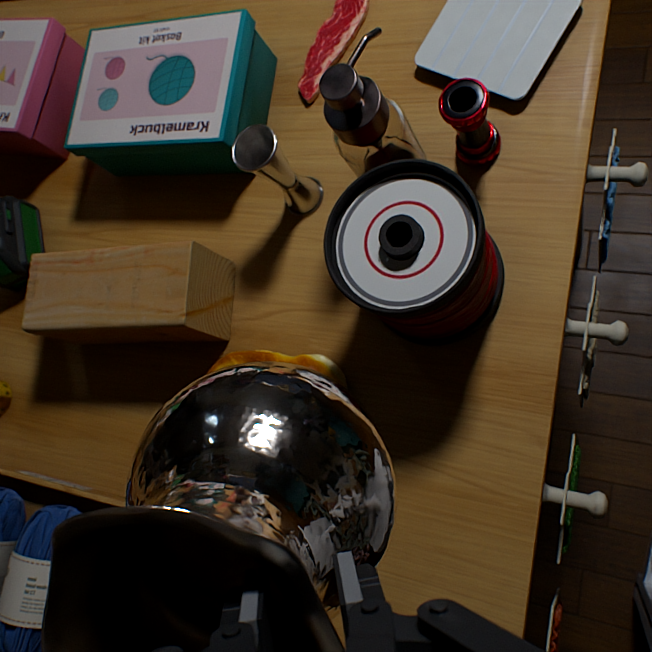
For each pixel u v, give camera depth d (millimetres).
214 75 699
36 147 849
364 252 549
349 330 672
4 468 769
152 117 718
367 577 215
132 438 739
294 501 284
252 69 728
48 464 774
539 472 577
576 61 646
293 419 308
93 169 851
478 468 596
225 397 317
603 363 1306
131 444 738
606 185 673
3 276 809
